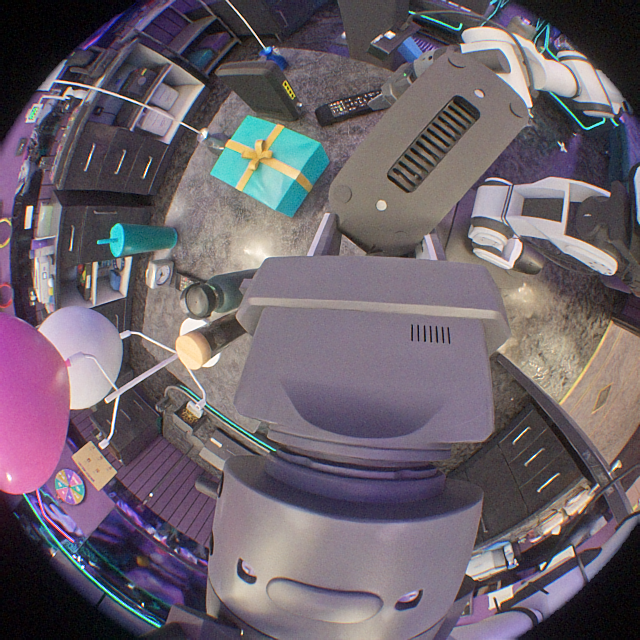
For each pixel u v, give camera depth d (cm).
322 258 8.4
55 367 13.4
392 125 8.0
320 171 42.0
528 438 98.8
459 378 5.5
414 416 5.1
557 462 65.4
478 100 5.7
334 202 11.0
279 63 31.6
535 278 98.6
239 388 6.4
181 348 36.9
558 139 60.5
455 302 6.5
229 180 37.9
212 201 49.8
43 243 61.0
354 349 6.5
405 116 7.6
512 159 80.4
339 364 6.3
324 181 44.1
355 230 12.2
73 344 24.2
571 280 90.6
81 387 24.9
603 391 98.2
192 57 65.2
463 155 7.7
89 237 85.2
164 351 69.0
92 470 104.5
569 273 89.9
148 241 44.0
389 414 5.2
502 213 41.6
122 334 44.2
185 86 84.2
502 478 97.4
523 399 121.2
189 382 70.5
